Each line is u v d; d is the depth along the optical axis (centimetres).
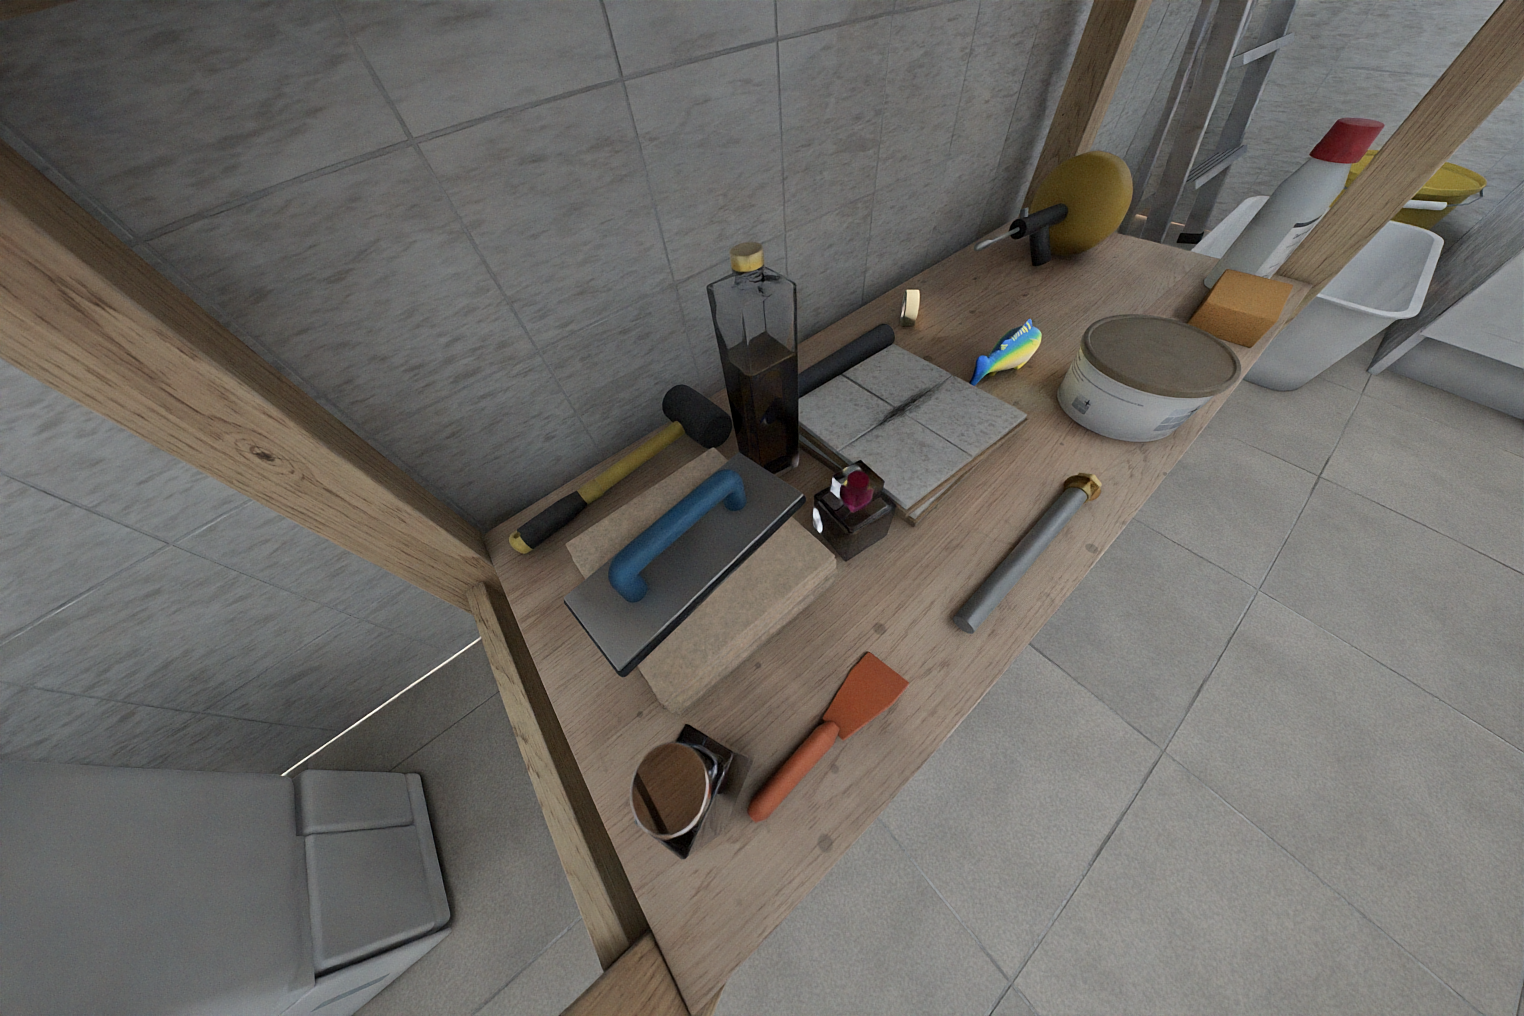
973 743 51.4
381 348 37.3
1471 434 67.1
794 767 30.4
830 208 60.1
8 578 29.6
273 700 51.5
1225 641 54.0
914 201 70.3
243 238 28.0
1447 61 74.1
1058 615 59.2
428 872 47.5
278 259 29.8
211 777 34.4
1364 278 83.5
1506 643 48.3
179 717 44.9
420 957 44.0
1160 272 66.9
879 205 65.8
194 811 31.7
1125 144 108.3
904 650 36.4
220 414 25.9
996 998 38.3
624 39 34.4
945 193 74.1
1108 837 44.2
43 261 18.0
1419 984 33.8
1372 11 77.8
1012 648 35.3
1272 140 100.1
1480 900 36.0
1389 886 38.0
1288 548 60.1
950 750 51.3
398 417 41.7
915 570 40.8
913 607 38.6
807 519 46.1
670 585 35.5
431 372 41.2
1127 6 58.9
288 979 30.3
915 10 48.6
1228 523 63.8
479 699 63.0
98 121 21.3
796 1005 39.9
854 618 38.8
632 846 30.5
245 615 43.3
